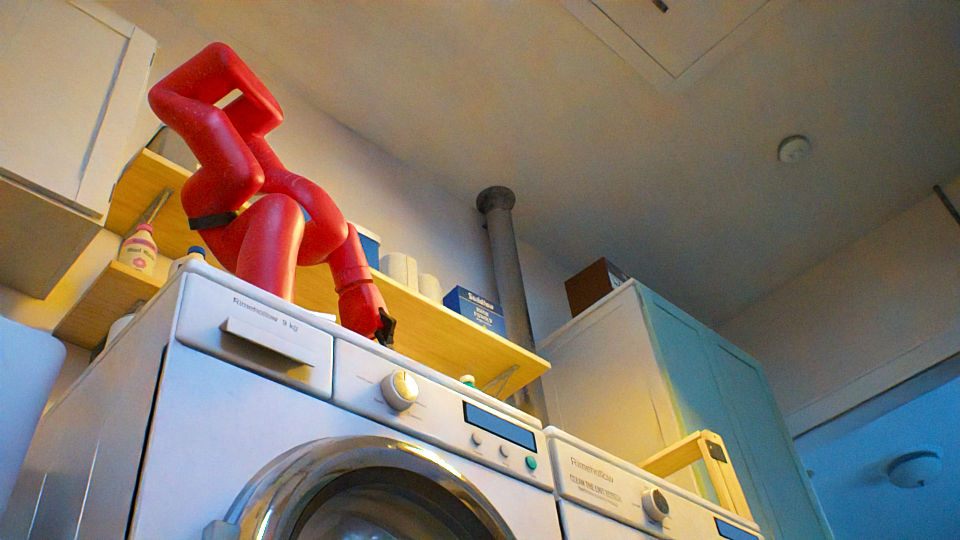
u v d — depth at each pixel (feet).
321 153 9.560
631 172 11.331
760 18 9.713
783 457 9.664
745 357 10.650
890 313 11.876
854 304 12.350
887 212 12.390
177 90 4.798
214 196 4.681
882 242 12.439
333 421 3.651
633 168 11.281
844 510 19.646
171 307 3.467
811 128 11.075
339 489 3.331
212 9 9.056
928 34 10.164
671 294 13.309
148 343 3.490
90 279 6.340
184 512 2.907
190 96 4.819
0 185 5.178
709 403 9.034
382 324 5.310
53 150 5.511
